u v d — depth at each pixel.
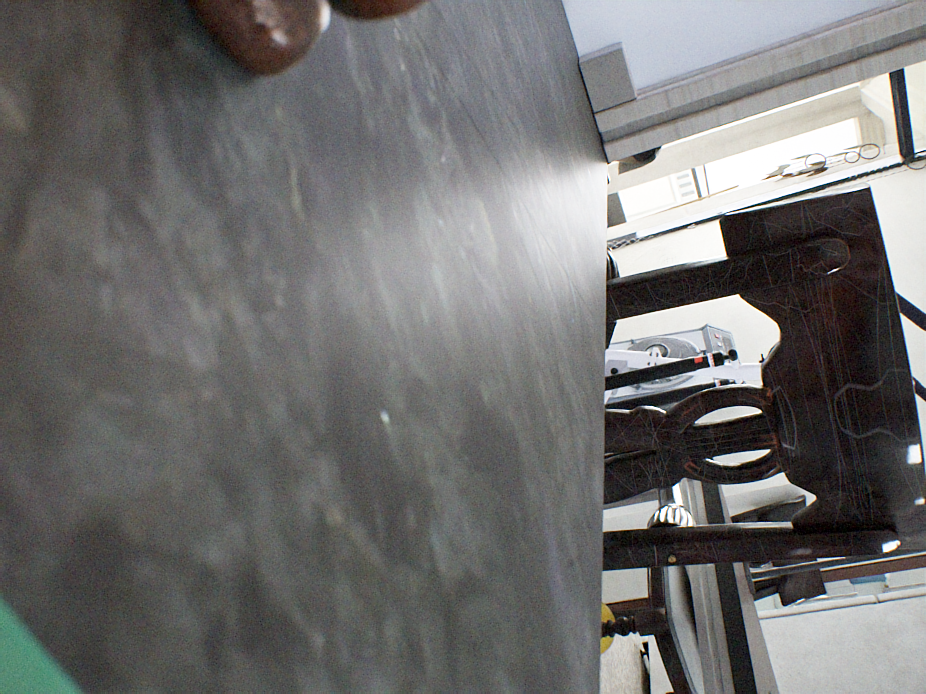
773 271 0.849
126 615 0.059
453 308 0.154
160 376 0.070
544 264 0.256
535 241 0.252
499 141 0.237
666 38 0.593
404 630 0.102
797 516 1.012
